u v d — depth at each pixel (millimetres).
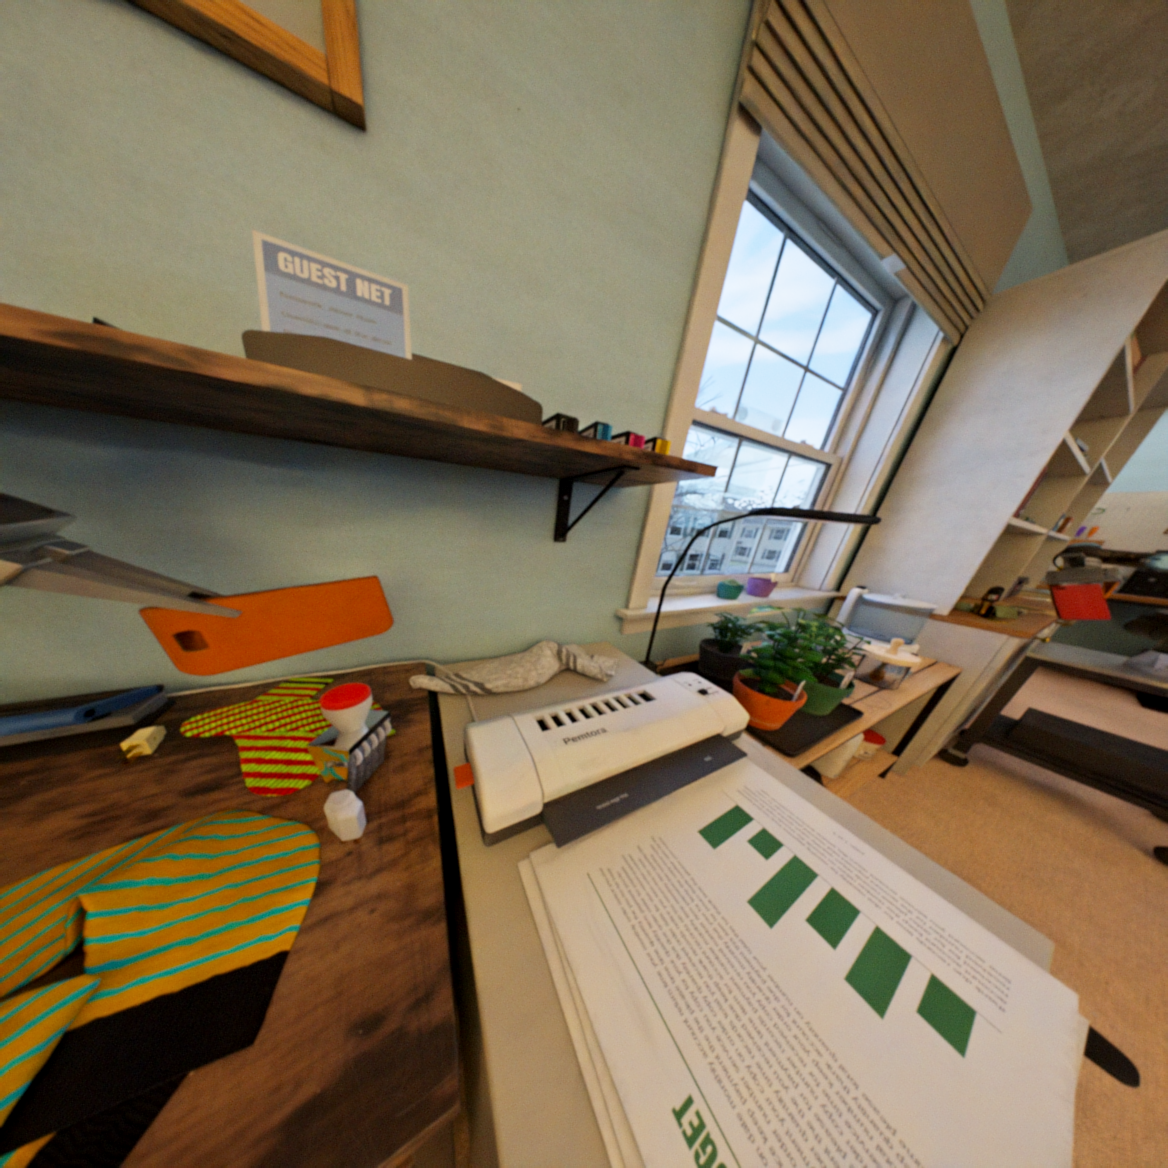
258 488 363
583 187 391
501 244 377
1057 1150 134
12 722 248
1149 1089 464
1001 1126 139
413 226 339
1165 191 824
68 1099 124
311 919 185
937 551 956
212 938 173
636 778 293
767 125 433
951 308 789
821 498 1076
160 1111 124
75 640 344
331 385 211
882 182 539
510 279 394
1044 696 1735
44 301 260
